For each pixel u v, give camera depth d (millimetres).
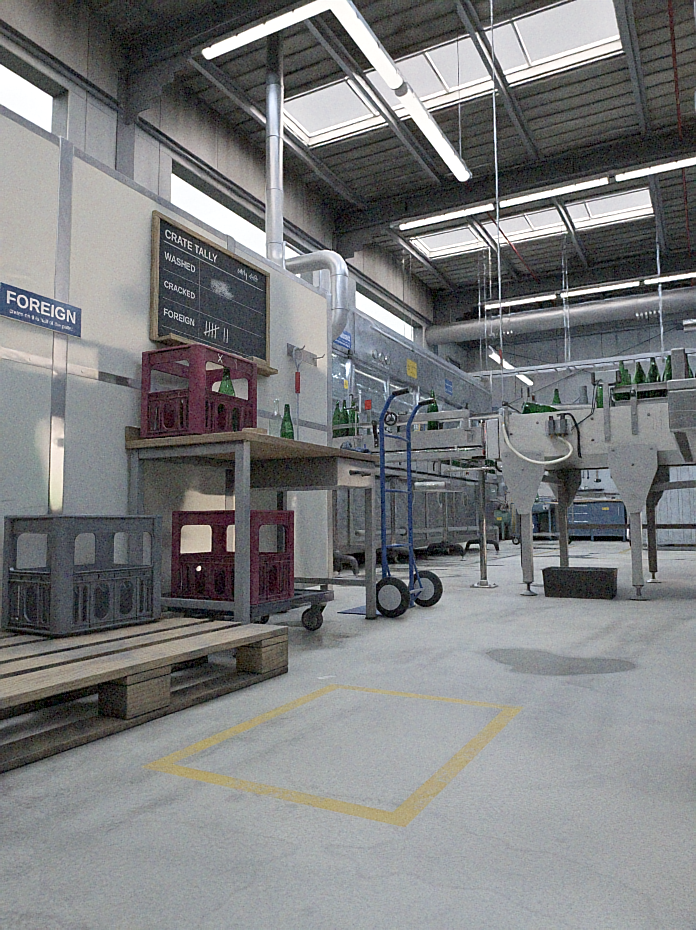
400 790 1188
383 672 2119
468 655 2375
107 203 2644
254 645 2026
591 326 15433
